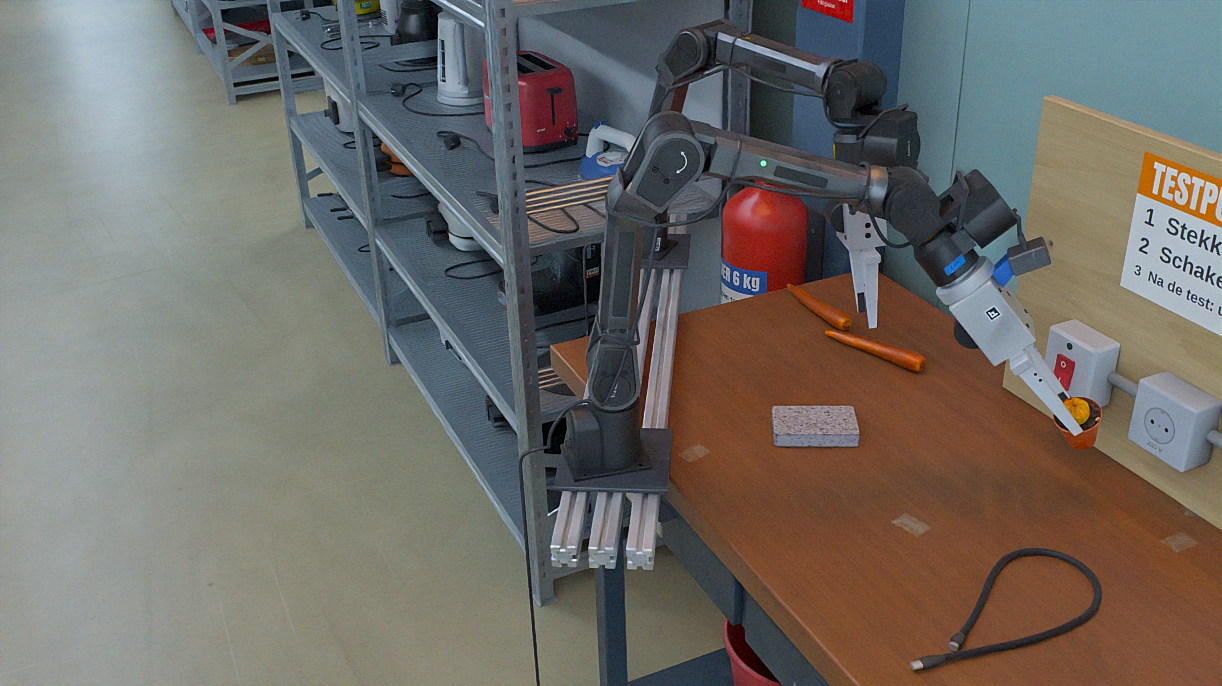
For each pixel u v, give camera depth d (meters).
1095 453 1.515
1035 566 1.323
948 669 1.188
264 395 3.480
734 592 1.469
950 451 1.532
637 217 1.304
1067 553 1.341
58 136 5.795
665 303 1.872
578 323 2.830
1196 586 1.282
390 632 2.559
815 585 1.310
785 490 1.470
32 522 2.959
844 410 1.590
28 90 6.576
